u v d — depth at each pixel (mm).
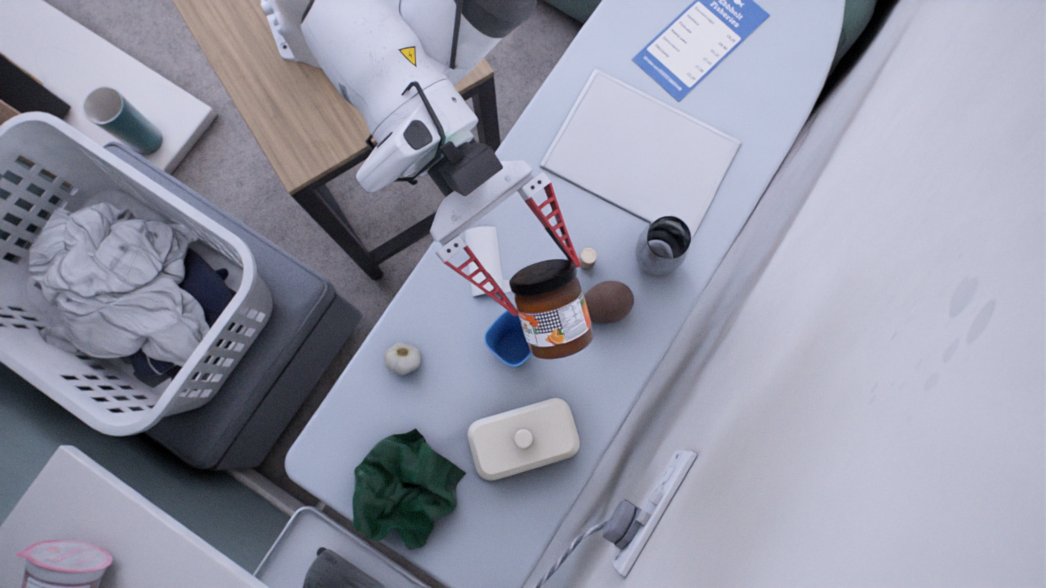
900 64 1035
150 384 1530
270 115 1304
